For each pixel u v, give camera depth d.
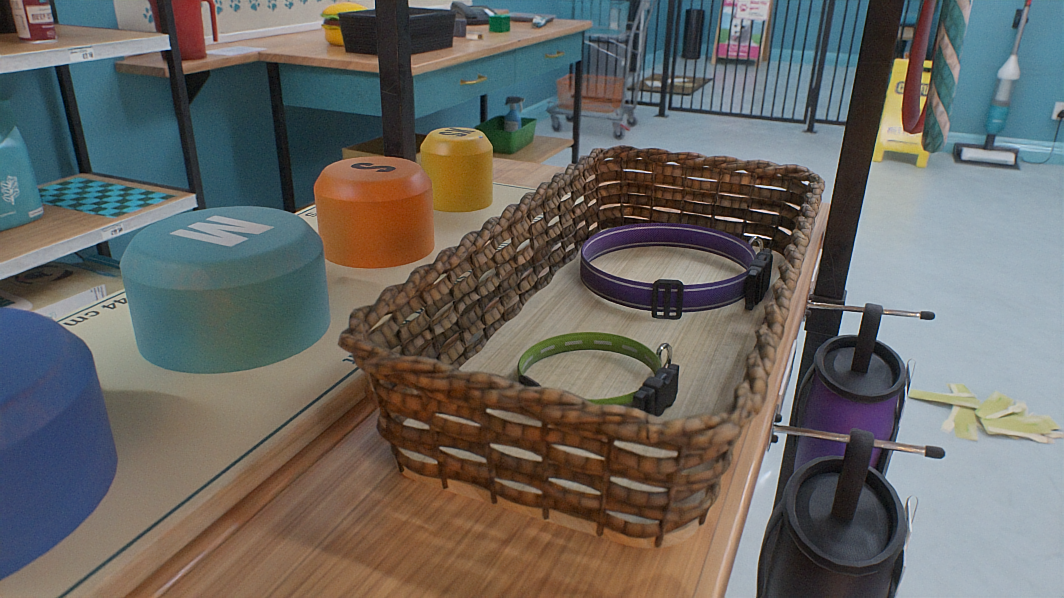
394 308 0.382
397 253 0.557
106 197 2.000
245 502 0.349
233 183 2.793
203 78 2.396
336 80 2.452
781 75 7.208
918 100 0.524
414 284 0.395
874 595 0.414
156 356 0.424
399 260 0.560
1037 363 2.327
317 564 0.316
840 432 0.564
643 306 0.514
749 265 0.567
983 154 4.421
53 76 2.111
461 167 0.656
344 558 0.319
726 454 0.313
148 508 0.322
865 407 0.553
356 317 0.354
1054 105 4.355
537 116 5.157
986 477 1.824
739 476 0.373
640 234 0.620
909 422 2.027
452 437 0.341
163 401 0.395
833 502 0.446
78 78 2.178
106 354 0.437
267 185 2.955
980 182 4.088
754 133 5.023
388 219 0.544
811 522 0.434
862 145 0.632
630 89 6.344
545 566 0.318
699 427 0.283
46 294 1.822
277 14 2.905
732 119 5.402
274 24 2.901
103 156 2.295
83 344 0.338
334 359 0.437
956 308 2.667
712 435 0.284
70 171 2.208
